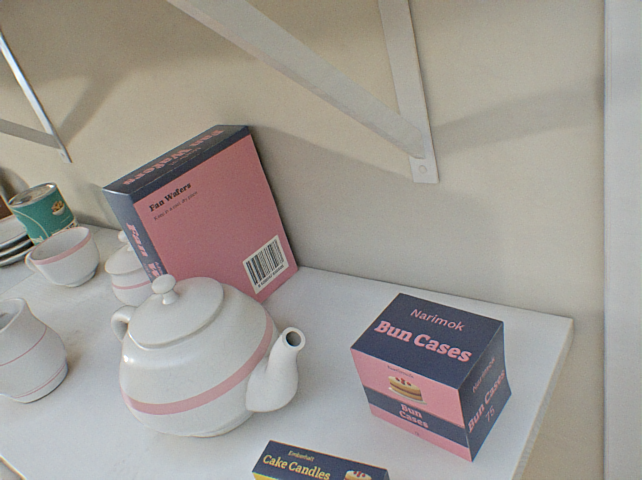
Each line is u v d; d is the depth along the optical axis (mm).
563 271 436
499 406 391
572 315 456
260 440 432
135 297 611
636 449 476
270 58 291
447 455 375
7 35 753
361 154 493
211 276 540
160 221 485
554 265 438
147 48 588
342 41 437
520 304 482
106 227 924
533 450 586
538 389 402
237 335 414
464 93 400
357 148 492
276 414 451
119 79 653
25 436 512
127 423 490
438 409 358
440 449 381
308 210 582
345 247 580
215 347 401
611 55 316
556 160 388
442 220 481
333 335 518
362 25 418
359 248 568
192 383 393
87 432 494
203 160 510
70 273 729
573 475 571
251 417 455
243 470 411
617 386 450
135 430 479
